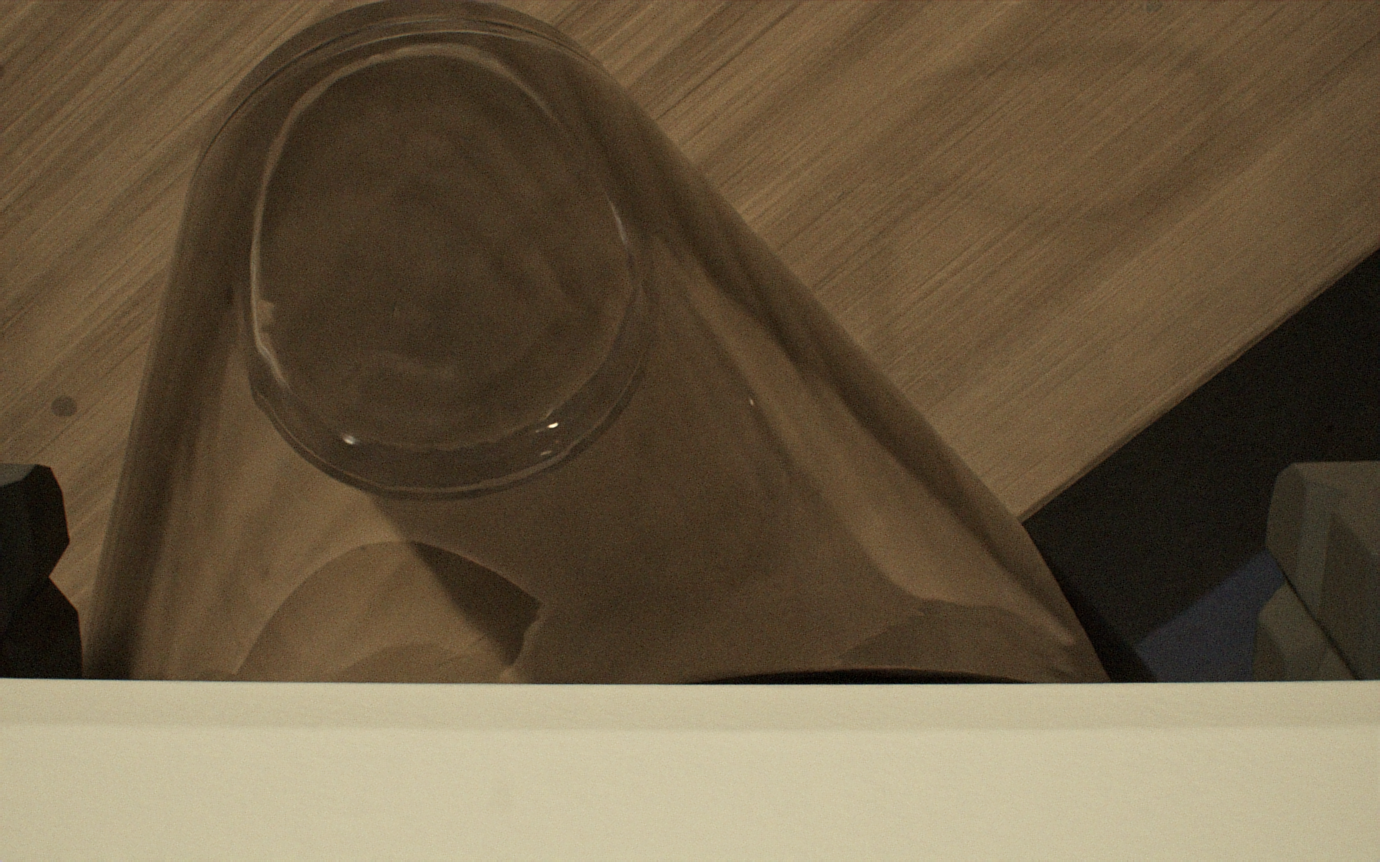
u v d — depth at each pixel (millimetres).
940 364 264
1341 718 59
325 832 53
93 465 244
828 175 246
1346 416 383
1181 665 369
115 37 217
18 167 222
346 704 61
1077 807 54
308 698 62
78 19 215
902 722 59
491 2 225
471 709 61
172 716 59
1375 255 407
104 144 223
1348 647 99
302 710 60
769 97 239
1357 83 256
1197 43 248
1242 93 253
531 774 56
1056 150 251
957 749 57
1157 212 259
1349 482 105
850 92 241
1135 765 56
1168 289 266
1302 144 259
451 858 52
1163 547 392
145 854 52
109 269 231
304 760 56
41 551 110
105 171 225
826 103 241
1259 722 59
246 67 222
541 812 54
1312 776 55
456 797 55
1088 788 55
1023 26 241
